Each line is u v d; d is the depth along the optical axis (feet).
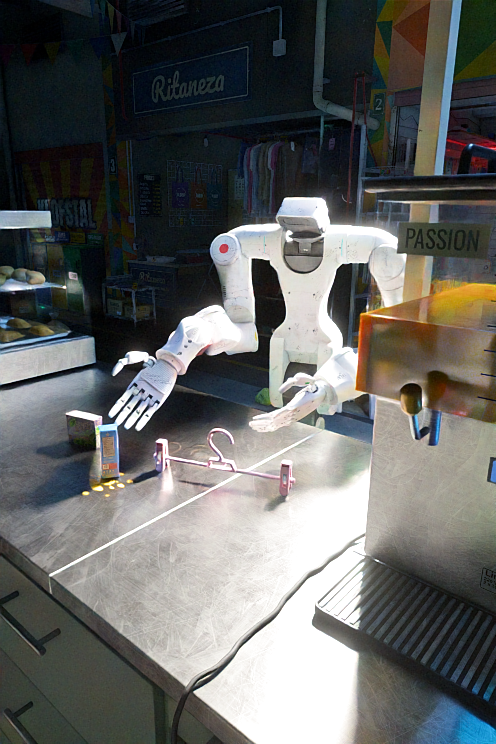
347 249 4.719
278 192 17.773
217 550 2.839
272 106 17.300
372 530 2.674
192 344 3.870
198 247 27.396
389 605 2.380
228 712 1.929
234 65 17.815
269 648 2.210
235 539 2.936
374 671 2.107
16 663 3.198
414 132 16.508
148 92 20.663
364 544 2.733
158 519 3.117
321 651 2.198
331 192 16.062
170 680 2.082
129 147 23.176
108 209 23.952
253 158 18.126
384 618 2.362
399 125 15.773
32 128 26.486
